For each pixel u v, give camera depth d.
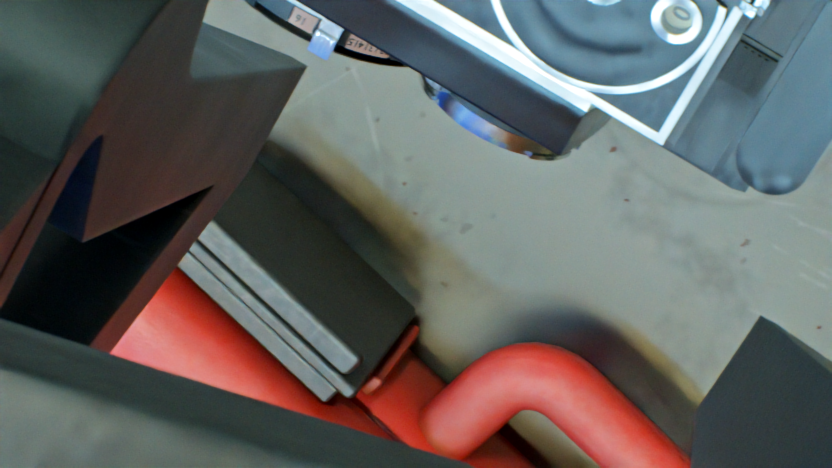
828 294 0.439
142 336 0.425
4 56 0.085
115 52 0.086
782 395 0.153
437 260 0.466
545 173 0.449
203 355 0.425
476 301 0.467
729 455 0.156
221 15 0.458
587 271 0.455
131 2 0.087
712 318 0.450
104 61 0.085
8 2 0.085
